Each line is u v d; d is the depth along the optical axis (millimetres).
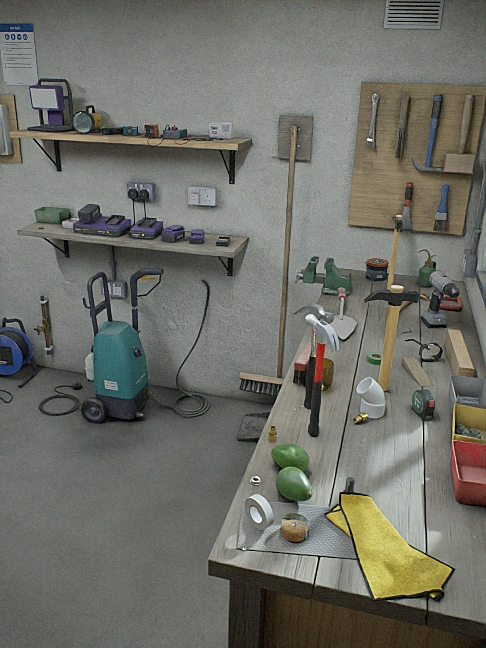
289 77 2685
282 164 2847
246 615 1217
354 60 2585
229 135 2769
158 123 2933
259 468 1420
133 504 2579
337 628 1242
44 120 3091
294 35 2611
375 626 1211
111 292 3340
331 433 1567
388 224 2786
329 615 1233
